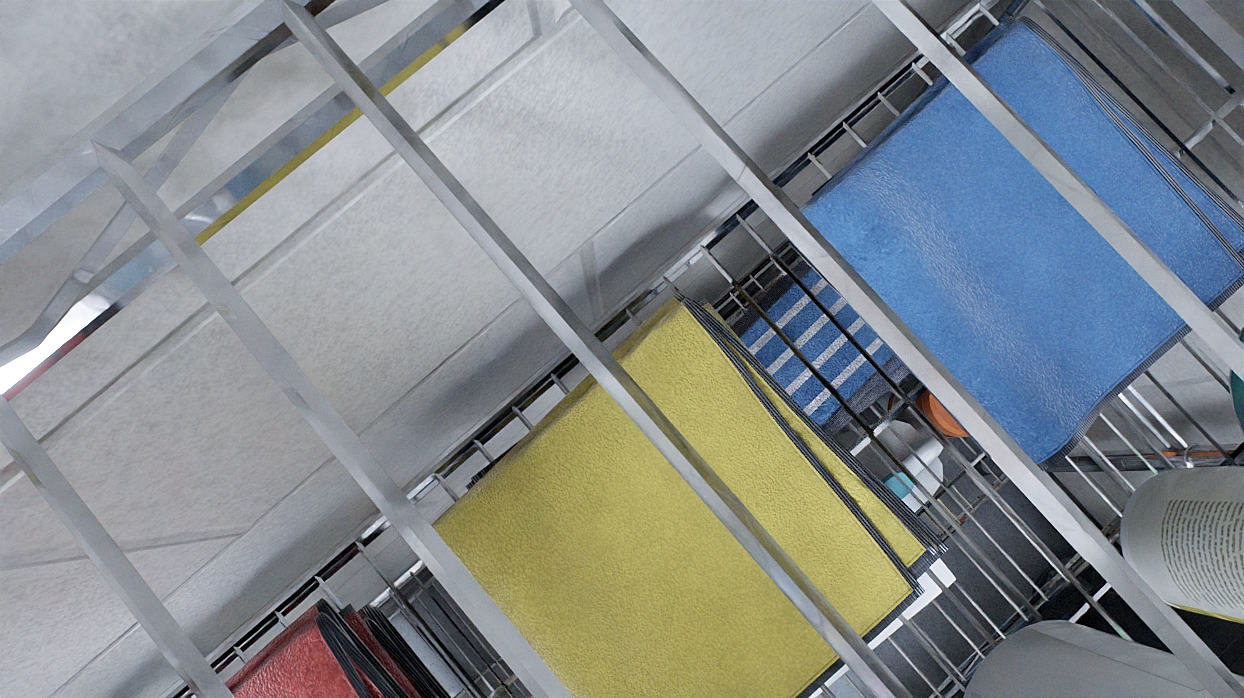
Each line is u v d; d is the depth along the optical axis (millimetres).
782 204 103
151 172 118
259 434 311
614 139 328
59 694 400
